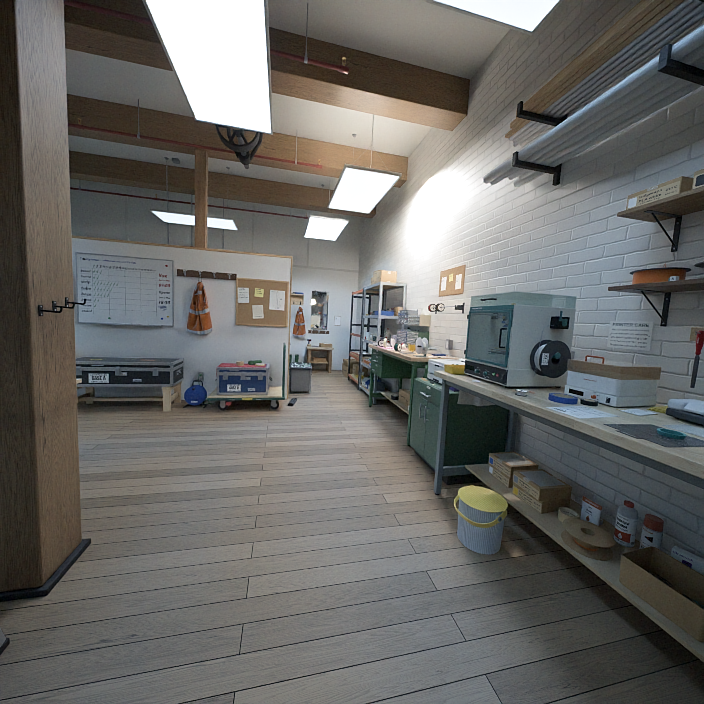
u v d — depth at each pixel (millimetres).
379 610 1314
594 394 1436
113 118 3738
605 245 1759
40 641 1126
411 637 1208
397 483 2362
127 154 4965
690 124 1404
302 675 1061
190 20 1635
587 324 1849
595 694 1049
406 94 2974
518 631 1254
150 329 4133
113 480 2205
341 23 2590
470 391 1859
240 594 1357
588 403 1368
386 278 4658
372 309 6216
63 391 1403
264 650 1134
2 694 968
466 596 1404
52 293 1319
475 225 2956
